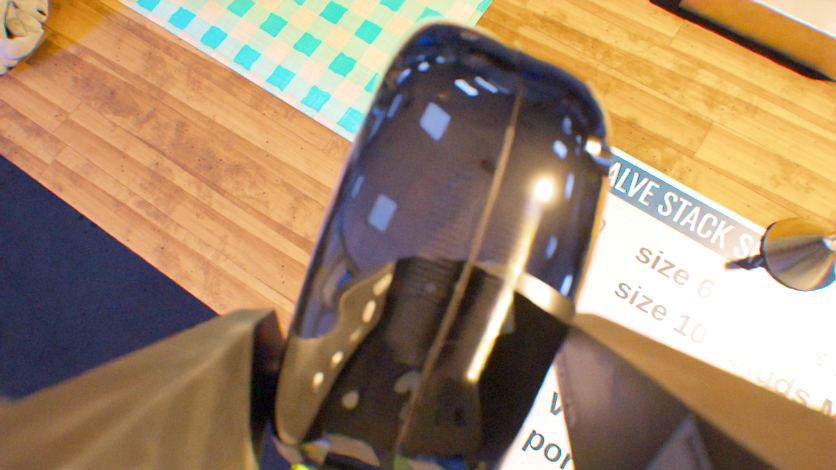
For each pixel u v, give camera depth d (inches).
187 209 20.39
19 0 21.87
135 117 21.60
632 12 21.41
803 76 20.22
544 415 17.56
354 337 2.96
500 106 3.05
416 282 2.86
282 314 19.09
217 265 19.73
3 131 21.82
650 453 2.42
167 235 20.17
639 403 2.54
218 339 2.99
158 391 2.16
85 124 21.66
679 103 20.26
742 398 2.18
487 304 2.90
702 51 20.76
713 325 17.97
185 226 20.22
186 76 21.95
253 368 3.37
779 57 20.49
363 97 21.12
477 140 2.93
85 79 22.23
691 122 20.02
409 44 3.31
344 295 2.95
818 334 17.68
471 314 2.90
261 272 19.55
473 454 3.11
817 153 19.40
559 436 17.36
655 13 21.34
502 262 2.87
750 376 17.47
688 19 21.17
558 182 2.99
